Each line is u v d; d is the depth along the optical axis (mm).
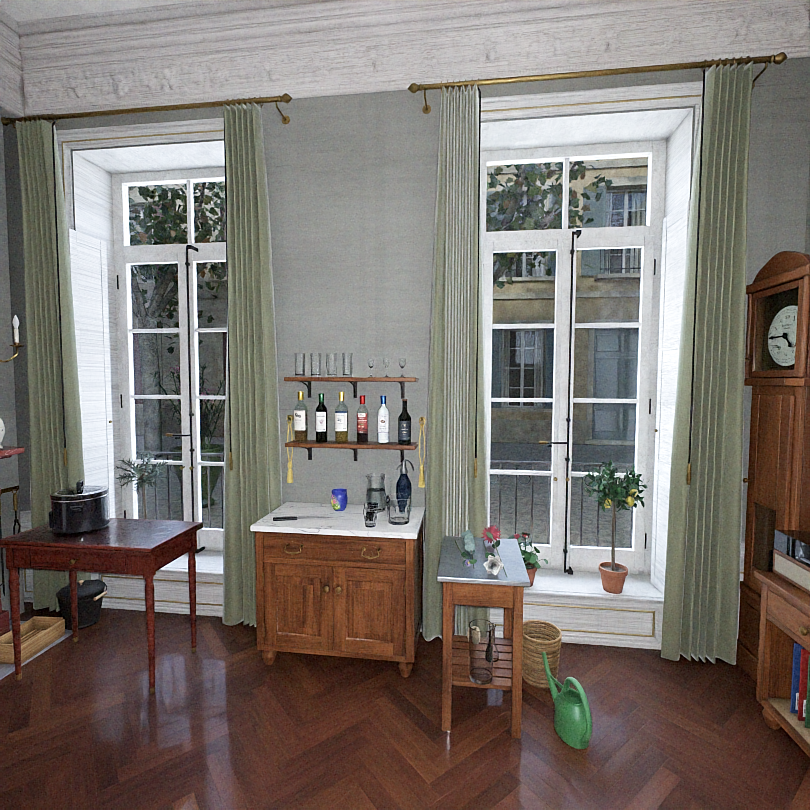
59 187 2884
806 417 2106
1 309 2903
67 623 2851
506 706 2196
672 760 1885
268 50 2703
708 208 2387
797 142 2454
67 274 2925
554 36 2519
